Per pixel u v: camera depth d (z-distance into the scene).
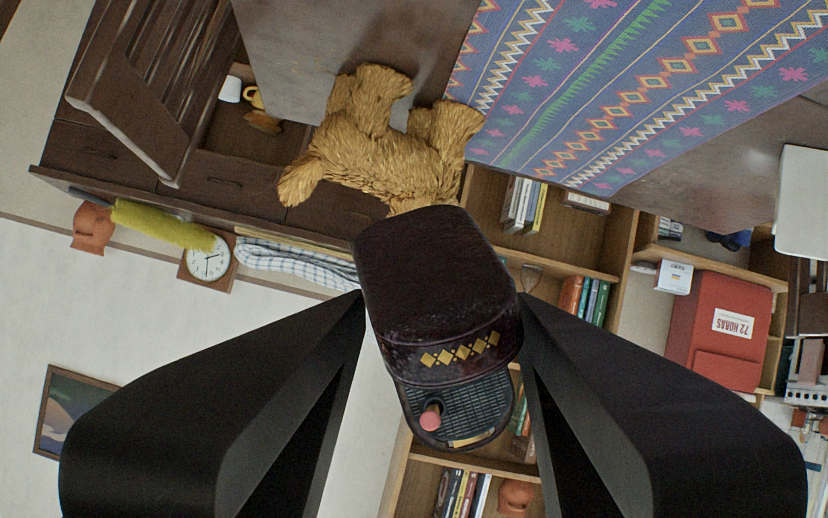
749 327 2.185
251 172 1.984
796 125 0.698
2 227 2.289
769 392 4.545
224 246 2.150
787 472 0.068
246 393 0.089
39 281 2.282
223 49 1.063
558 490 0.109
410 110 0.991
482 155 1.137
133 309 2.298
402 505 2.286
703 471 0.069
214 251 2.148
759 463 0.069
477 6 0.655
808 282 1.091
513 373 2.358
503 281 0.123
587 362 0.101
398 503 2.286
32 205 2.306
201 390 0.088
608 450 0.083
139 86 0.781
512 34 0.690
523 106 0.883
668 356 2.304
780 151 0.782
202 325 2.311
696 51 0.614
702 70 0.647
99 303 2.291
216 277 2.139
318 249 2.024
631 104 0.783
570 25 0.640
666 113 0.778
